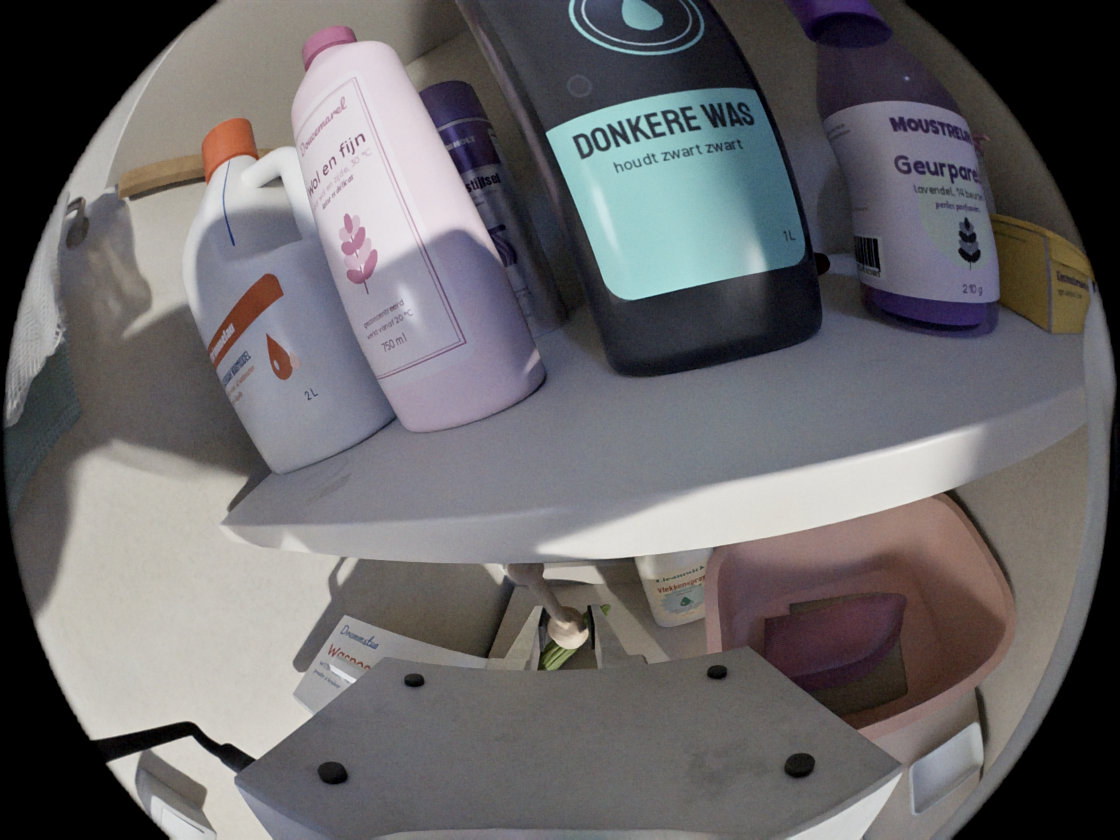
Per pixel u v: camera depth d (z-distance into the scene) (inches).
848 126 2.24
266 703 7.28
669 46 2.15
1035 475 4.00
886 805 3.54
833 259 8.60
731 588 14.88
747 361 4.19
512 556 3.59
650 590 15.59
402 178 3.83
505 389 5.46
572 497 3.12
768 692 2.50
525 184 11.06
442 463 4.79
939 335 2.81
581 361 6.58
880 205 2.66
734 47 2.06
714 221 3.36
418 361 5.18
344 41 2.57
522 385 5.59
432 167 3.97
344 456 7.29
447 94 6.48
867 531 12.94
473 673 3.55
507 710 2.78
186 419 7.39
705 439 3.13
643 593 19.95
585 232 3.90
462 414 5.58
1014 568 4.68
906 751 5.13
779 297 3.70
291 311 5.96
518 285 9.51
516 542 3.44
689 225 3.45
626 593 20.42
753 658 3.29
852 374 3.01
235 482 9.10
